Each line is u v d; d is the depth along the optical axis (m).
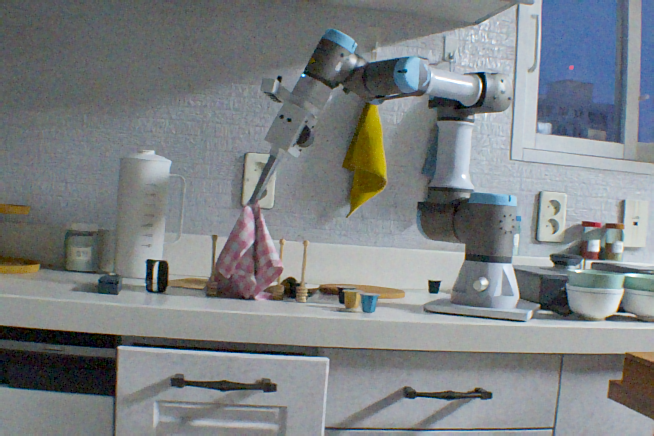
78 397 1.245
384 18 1.991
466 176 1.661
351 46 1.507
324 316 1.379
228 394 1.262
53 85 1.854
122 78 1.883
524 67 2.056
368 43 1.983
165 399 1.244
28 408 1.234
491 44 2.043
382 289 1.800
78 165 1.871
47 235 1.803
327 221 1.980
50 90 1.853
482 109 1.586
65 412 1.245
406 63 1.433
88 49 1.866
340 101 1.978
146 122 1.897
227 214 1.937
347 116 1.982
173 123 1.908
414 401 1.431
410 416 1.430
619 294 1.530
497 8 1.857
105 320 1.313
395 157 2.005
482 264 1.542
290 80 1.955
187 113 1.913
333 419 1.405
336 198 1.982
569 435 1.488
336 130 1.978
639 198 2.130
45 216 1.860
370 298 1.448
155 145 1.902
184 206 1.918
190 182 1.919
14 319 1.285
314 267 1.915
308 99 1.496
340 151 1.981
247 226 1.503
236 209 1.940
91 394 1.248
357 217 1.992
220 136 1.929
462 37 2.028
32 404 1.234
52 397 1.238
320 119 1.970
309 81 1.493
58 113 1.858
